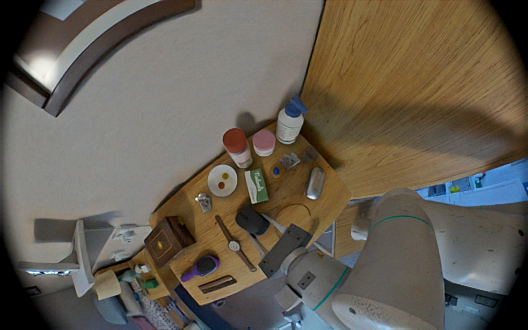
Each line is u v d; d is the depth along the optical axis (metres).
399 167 0.191
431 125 0.071
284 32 0.145
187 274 0.203
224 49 0.128
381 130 0.205
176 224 0.252
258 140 0.343
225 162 0.378
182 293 0.575
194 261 0.241
